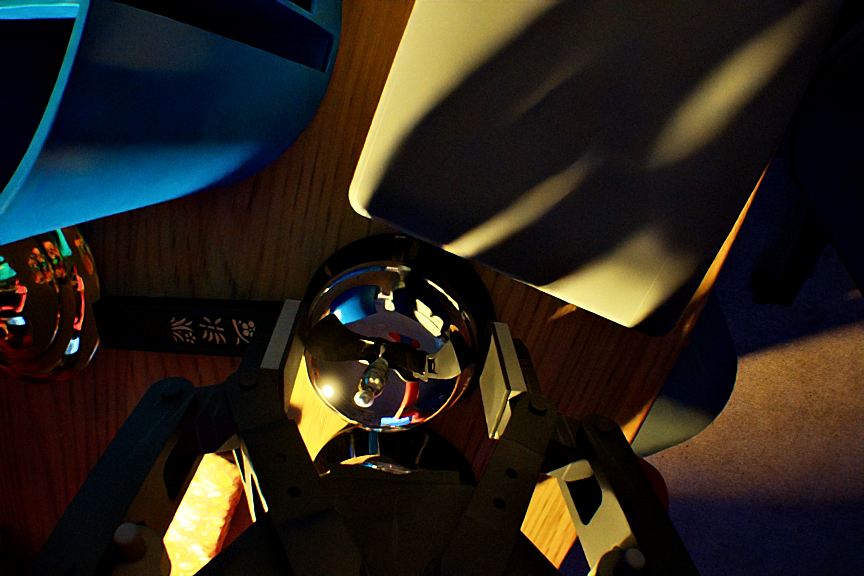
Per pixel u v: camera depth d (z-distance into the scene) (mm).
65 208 94
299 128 176
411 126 114
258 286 207
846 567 1121
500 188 117
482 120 112
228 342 207
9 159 116
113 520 86
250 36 168
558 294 124
